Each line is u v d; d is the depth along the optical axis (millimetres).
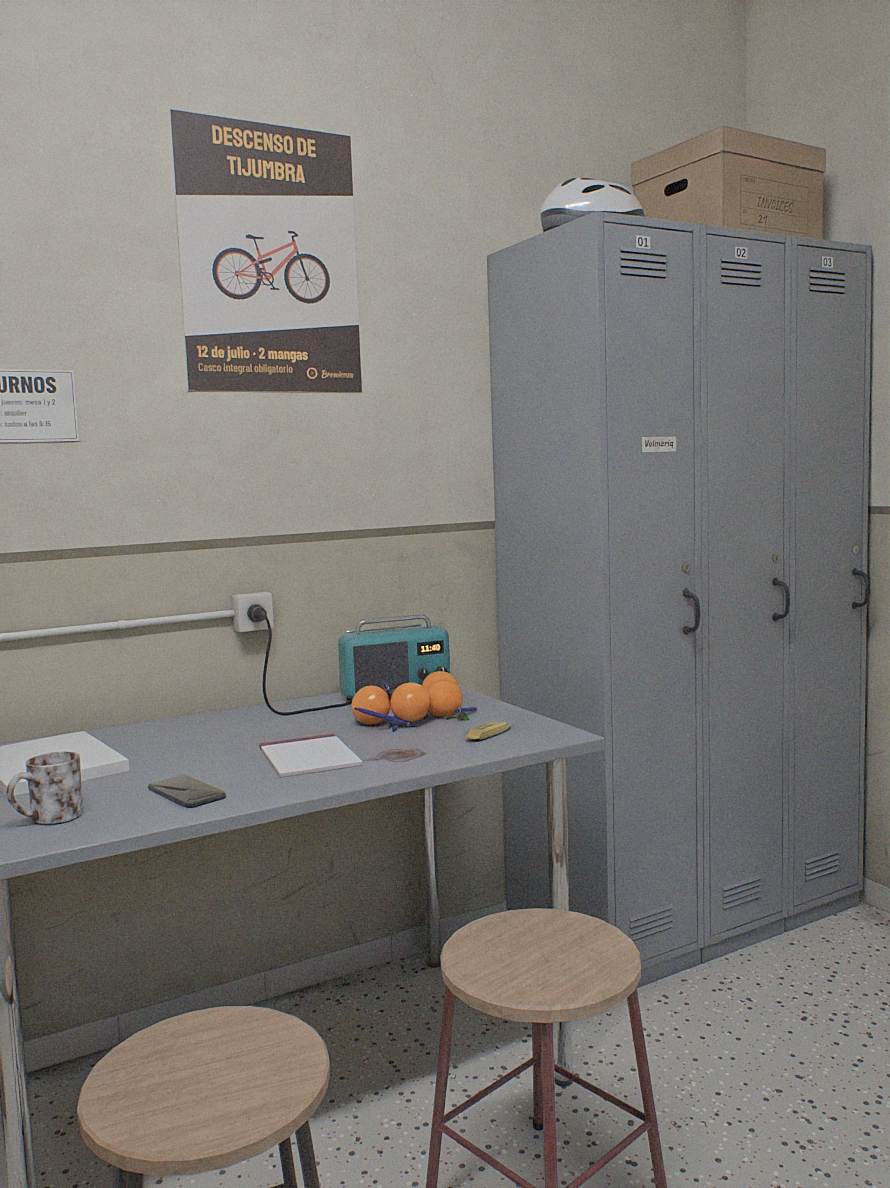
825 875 2598
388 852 2456
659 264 2148
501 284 2394
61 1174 1753
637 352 2137
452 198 2393
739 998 2248
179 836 1465
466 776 1711
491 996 1457
